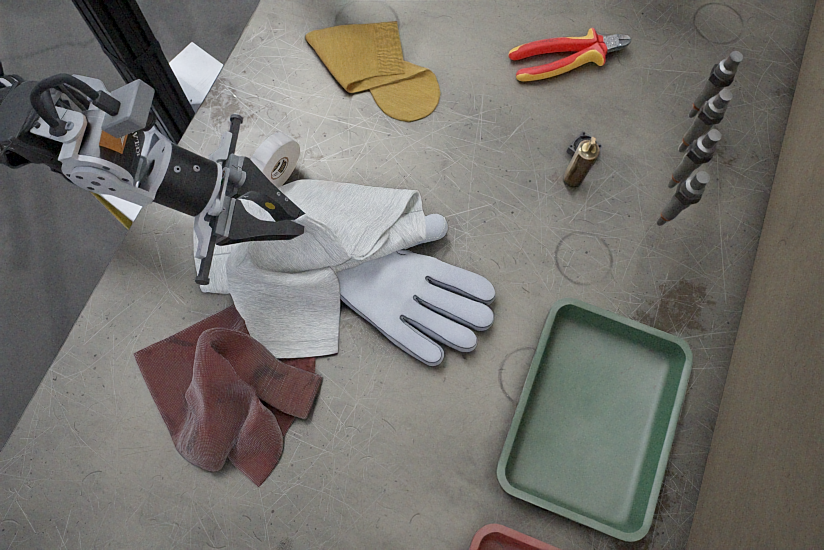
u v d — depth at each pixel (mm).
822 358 566
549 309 766
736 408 690
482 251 787
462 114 846
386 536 684
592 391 734
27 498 688
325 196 765
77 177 558
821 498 497
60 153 545
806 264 657
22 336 1671
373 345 748
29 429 711
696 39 890
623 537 656
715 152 836
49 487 692
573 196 812
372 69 856
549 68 848
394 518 690
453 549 682
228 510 689
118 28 955
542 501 665
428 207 803
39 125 567
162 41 1961
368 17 890
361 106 846
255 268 687
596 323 746
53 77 475
